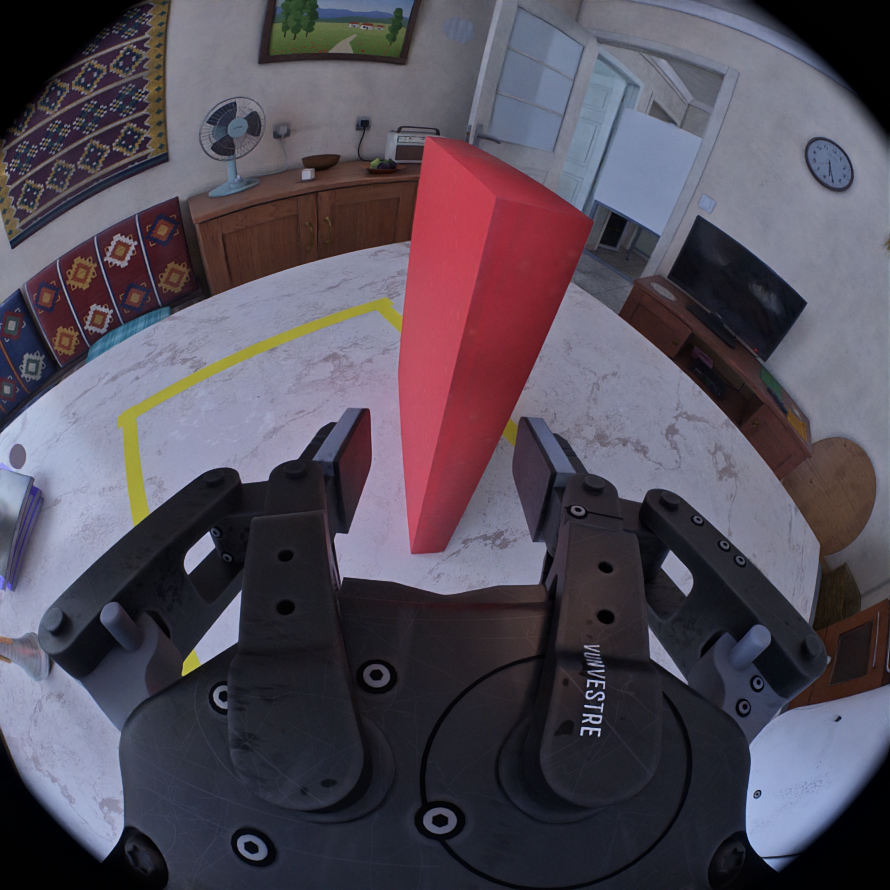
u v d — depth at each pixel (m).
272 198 0.811
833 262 0.686
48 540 0.228
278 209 0.867
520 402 0.502
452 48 0.851
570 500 0.066
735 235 1.127
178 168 0.716
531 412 0.494
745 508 0.461
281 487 0.064
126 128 0.399
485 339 0.131
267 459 0.382
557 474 0.078
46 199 0.316
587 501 0.066
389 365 0.503
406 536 0.360
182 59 0.317
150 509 0.310
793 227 0.800
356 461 0.094
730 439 0.564
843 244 0.576
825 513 1.101
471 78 1.063
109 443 0.340
